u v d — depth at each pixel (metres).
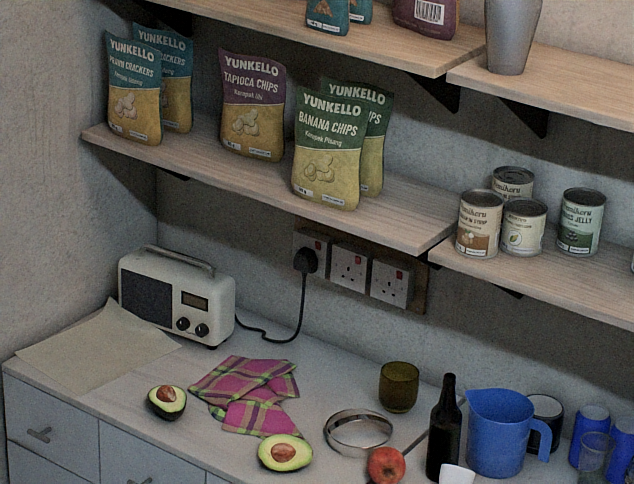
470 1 2.379
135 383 2.687
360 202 2.475
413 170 2.583
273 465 2.440
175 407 2.558
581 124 2.340
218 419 2.587
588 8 2.254
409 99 2.529
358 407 2.656
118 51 2.626
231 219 2.907
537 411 2.515
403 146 2.576
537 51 2.280
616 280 2.255
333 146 2.394
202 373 2.735
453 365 2.698
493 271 2.259
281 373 2.724
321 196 2.447
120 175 2.883
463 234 2.291
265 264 2.897
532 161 2.424
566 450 2.562
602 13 2.243
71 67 2.649
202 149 2.656
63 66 2.629
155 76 2.589
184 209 2.979
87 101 2.720
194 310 2.778
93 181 2.813
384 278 2.660
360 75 2.574
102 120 2.777
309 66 2.637
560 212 2.429
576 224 2.301
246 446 2.517
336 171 2.411
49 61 2.591
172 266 2.813
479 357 2.653
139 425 2.558
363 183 2.487
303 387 2.709
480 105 2.445
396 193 2.520
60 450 2.714
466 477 2.366
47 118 2.636
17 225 2.657
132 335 2.851
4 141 2.555
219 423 2.580
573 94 2.098
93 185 2.817
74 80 2.668
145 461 2.567
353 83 2.458
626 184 2.332
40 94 2.598
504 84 2.121
